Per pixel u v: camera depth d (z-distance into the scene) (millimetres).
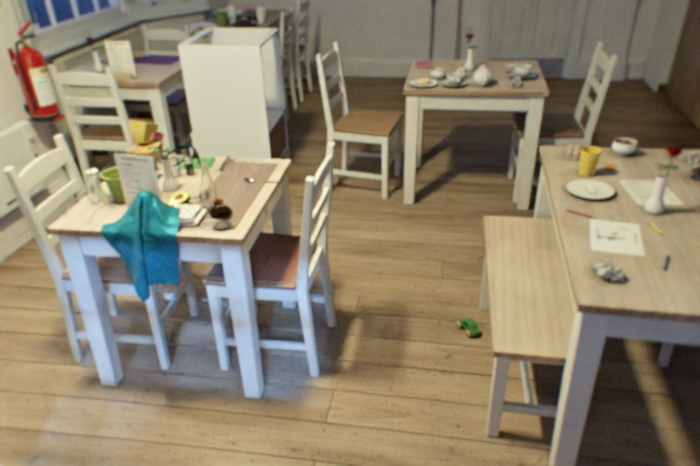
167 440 2267
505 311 2141
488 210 3798
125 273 2419
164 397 2457
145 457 2203
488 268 2384
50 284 3196
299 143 4901
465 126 5142
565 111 5395
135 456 2209
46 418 2385
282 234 2662
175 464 2172
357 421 2318
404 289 3069
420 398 2415
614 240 1968
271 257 2493
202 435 2280
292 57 5670
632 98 5634
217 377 2549
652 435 2244
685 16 5404
